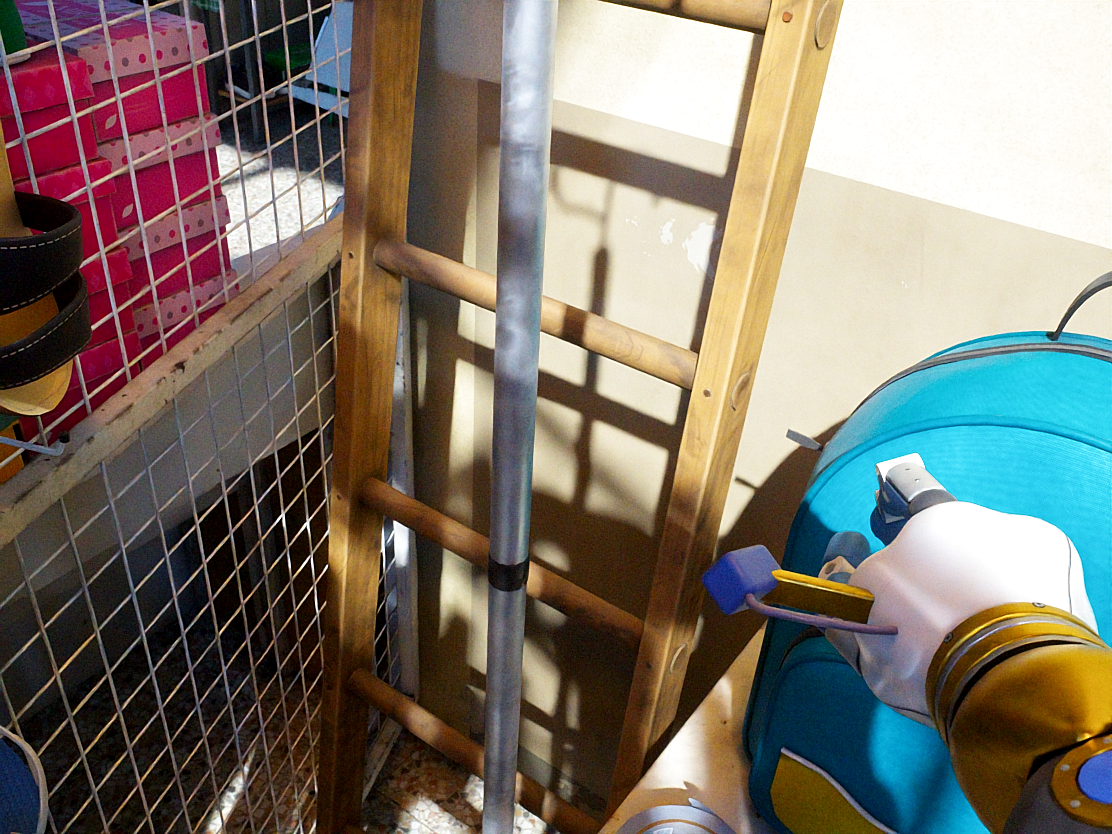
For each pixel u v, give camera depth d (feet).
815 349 3.362
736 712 2.998
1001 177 2.788
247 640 3.690
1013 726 0.895
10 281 1.776
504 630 1.940
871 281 3.142
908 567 1.208
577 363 4.017
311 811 5.492
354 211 3.038
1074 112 2.616
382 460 3.568
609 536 4.344
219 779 5.626
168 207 3.021
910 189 2.949
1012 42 2.629
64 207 1.865
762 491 3.751
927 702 1.121
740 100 3.137
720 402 2.524
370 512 3.630
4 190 1.869
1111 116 2.571
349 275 3.139
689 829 2.523
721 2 2.248
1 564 3.549
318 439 4.975
